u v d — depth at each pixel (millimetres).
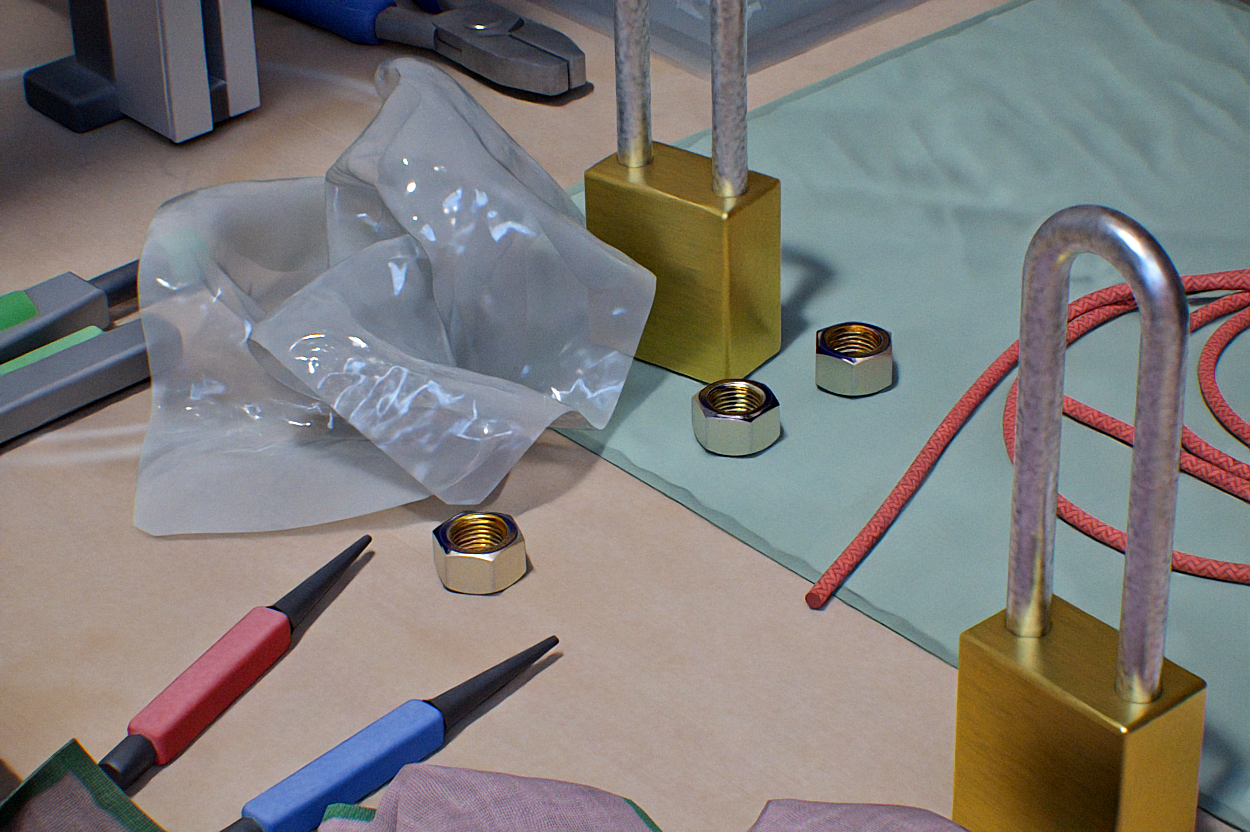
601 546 733
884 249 850
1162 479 569
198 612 713
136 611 714
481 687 675
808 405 782
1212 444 762
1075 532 731
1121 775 592
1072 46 958
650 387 791
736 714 677
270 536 739
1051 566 607
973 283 834
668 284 782
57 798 614
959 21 977
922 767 660
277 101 938
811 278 837
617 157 788
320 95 941
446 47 951
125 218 877
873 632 701
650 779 658
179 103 901
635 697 683
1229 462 748
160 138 919
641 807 650
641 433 773
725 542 733
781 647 697
